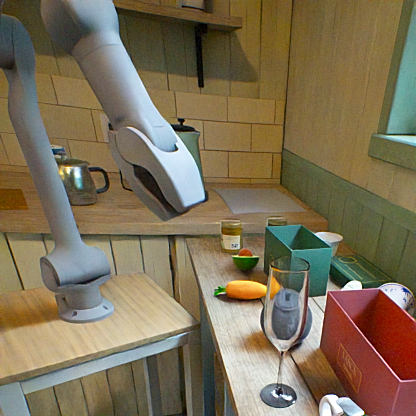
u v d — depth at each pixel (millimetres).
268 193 1668
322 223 1372
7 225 1136
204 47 1553
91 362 789
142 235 1251
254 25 1564
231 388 625
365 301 709
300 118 1573
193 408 1013
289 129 1699
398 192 1000
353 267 1012
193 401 1002
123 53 563
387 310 681
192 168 620
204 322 1364
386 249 1064
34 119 736
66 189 1269
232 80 1623
